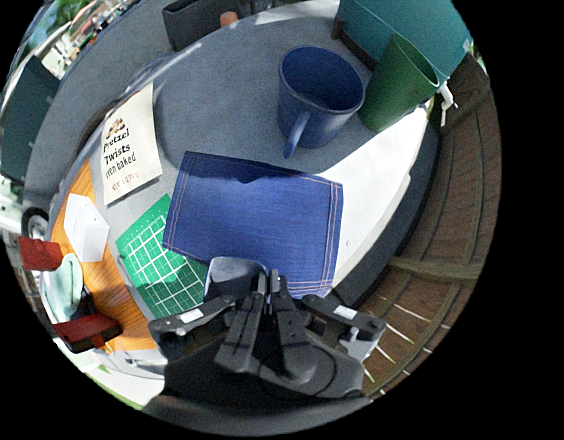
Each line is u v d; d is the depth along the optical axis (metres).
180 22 0.643
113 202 0.194
